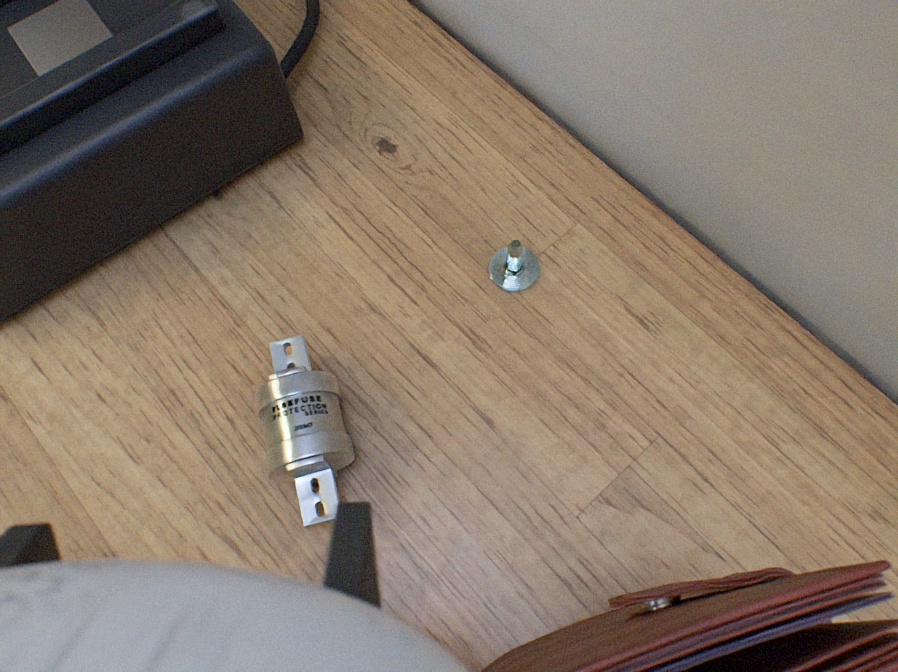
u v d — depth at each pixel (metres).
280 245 0.299
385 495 0.258
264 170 0.313
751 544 0.246
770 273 0.298
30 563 0.086
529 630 0.239
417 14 0.343
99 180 0.261
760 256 0.296
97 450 0.269
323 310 0.286
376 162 0.312
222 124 0.278
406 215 0.301
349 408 0.271
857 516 0.248
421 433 0.266
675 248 0.290
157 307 0.290
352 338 0.281
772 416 0.262
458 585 0.245
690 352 0.273
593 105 0.317
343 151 0.315
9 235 0.255
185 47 0.263
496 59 0.354
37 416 0.275
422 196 0.304
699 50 0.249
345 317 0.285
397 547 0.251
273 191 0.309
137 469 0.265
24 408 0.276
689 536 0.248
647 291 0.283
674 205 0.318
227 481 0.262
